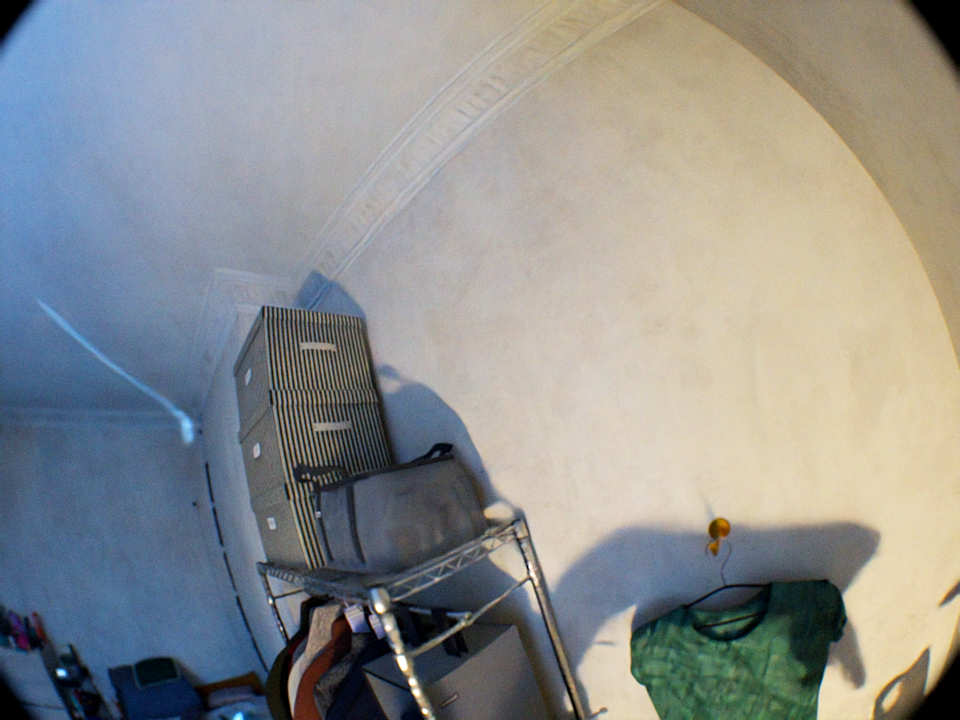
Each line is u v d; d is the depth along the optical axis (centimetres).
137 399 193.1
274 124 80.3
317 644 78.7
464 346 99.7
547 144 83.3
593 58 72.5
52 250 63.4
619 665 61.7
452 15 65.1
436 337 107.2
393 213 125.3
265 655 162.3
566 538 76.2
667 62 59.0
